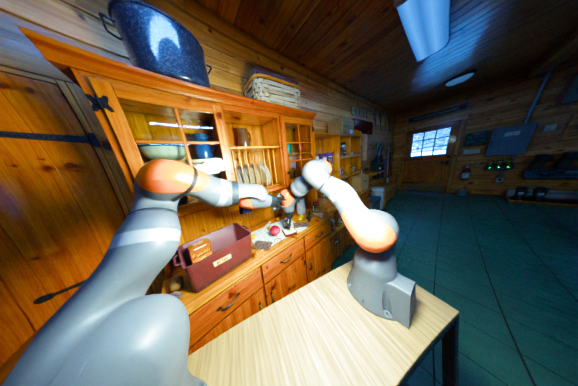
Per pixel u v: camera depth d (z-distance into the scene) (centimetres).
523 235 225.8
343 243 196.2
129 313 29.7
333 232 178.0
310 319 60.5
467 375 102.4
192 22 100.2
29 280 72.6
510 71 307.1
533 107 318.6
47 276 74.6
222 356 53.5
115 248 33.2
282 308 66.0
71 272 77.9
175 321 31.9
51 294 76.0
